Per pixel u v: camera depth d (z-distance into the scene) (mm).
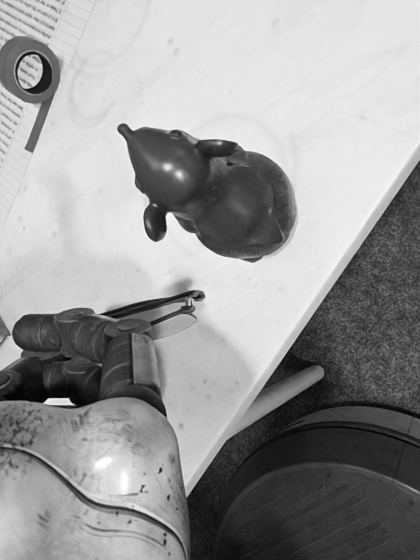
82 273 359
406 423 804
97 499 119
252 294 279
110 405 132
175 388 309
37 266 389
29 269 395
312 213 259
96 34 354
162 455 129
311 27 261
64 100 373
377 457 693
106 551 113
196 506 1187
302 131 263
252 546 772
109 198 345
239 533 784
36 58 392
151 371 166
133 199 332
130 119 334
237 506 788
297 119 265
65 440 123
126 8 338
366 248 965
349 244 249
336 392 995
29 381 226
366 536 672
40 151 389
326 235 255
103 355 193
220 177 210
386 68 239
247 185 219
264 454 821
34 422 124
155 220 207
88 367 233
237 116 286
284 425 1059
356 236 247
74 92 367
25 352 251
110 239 343
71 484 116
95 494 119
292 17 267
